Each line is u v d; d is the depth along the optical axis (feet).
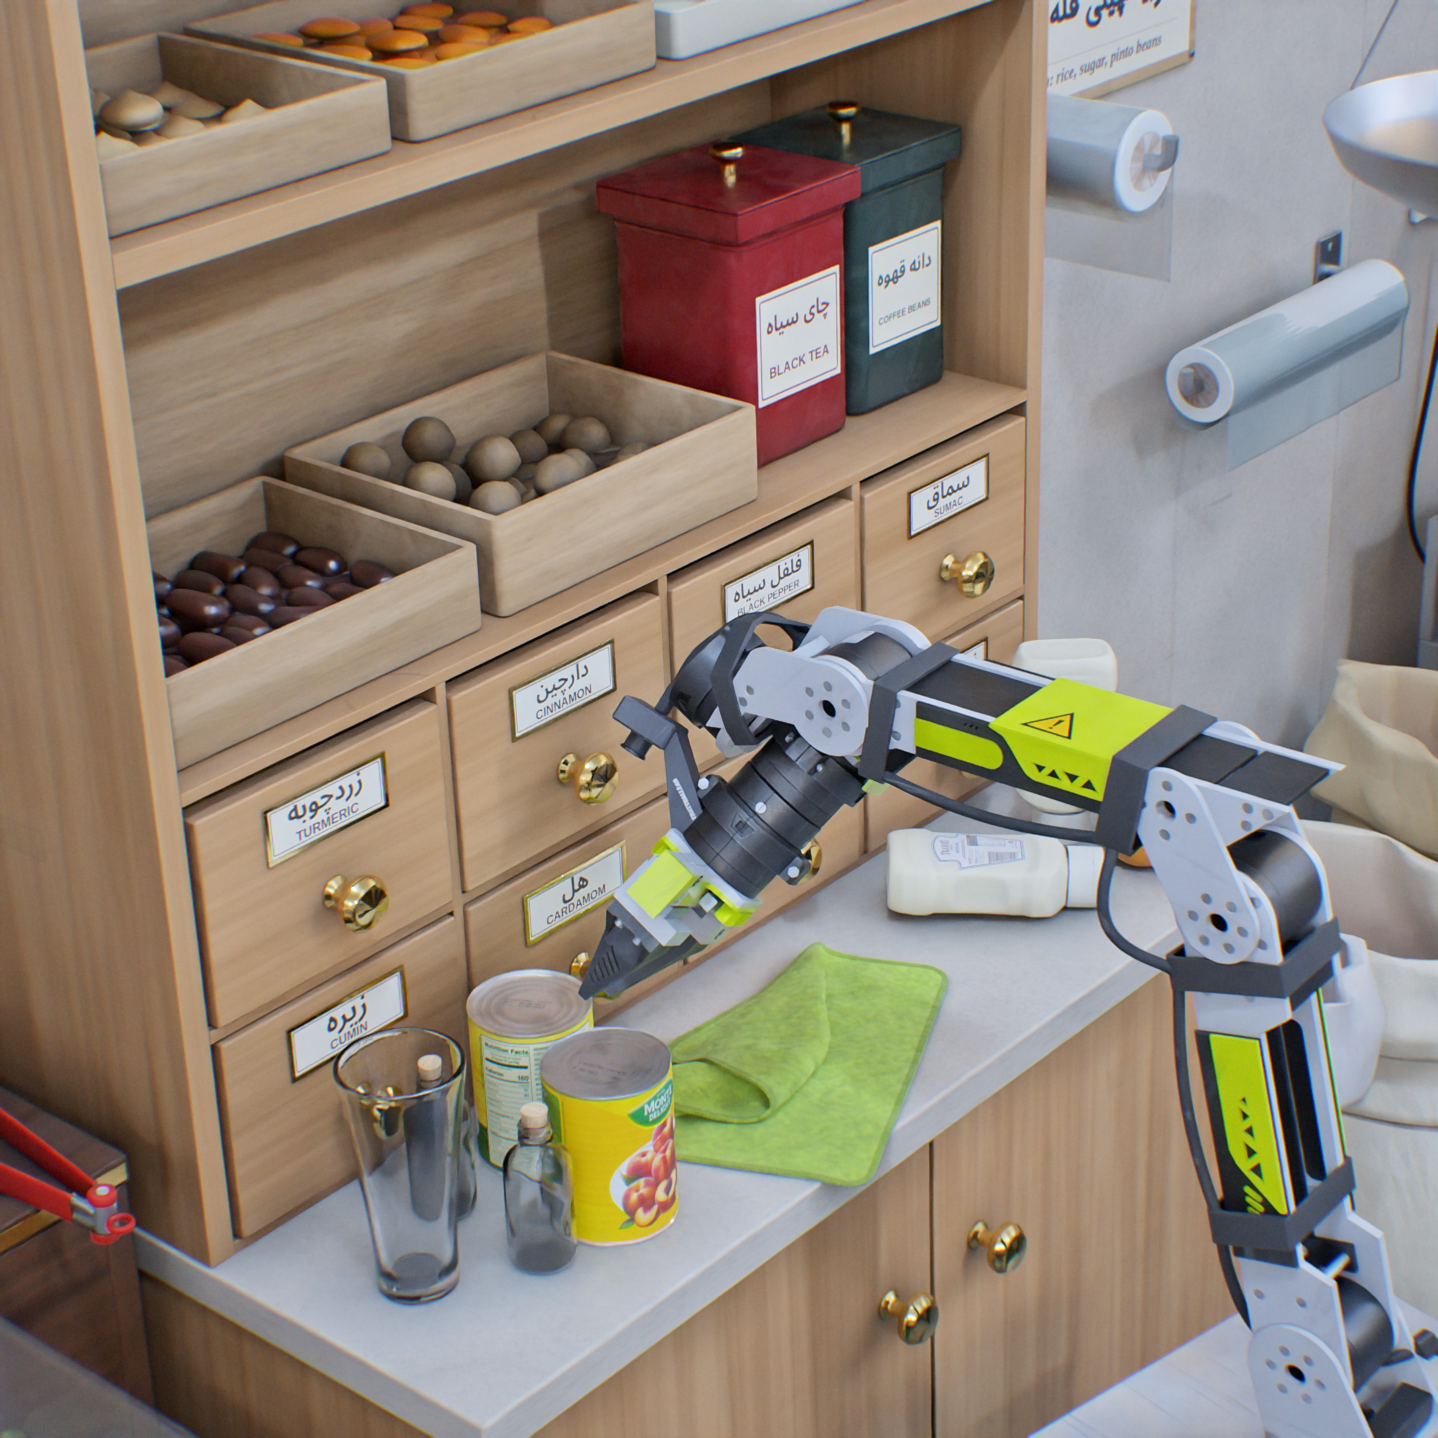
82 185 4.859
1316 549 10.089
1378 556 10.441
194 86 5.722
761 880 5.636
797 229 6.538
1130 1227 7.074
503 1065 5.869
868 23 6.265
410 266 6.514
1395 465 10.355
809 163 6.667
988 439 6.979
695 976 6.648
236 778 5.459
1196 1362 6.054
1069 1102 6.697
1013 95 6.806
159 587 5.867
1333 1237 5.404
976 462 6.964
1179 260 8.959
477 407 6.661
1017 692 5.341
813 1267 6.074
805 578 6.581
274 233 5.189
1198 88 8.787
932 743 5.308
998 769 5.240
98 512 5.118
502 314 6.768
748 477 6.467
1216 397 8.719
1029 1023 6.431
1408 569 10.640
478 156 5.511
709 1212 5.859
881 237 6.808
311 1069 5.789
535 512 5.980
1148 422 9.070
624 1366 5.595
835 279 6.689
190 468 6.193
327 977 5.781
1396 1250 8.845
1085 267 8.590
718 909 5.671
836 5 6.275
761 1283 5.944
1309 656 10.254
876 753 5.390
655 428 6.632
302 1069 5.774
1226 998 5.132
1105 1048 6.758
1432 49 9.767
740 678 5.537
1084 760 5.107
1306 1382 5.316
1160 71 8.576
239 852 5.496
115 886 5.502
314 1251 5.792
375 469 6.251
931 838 6.869
